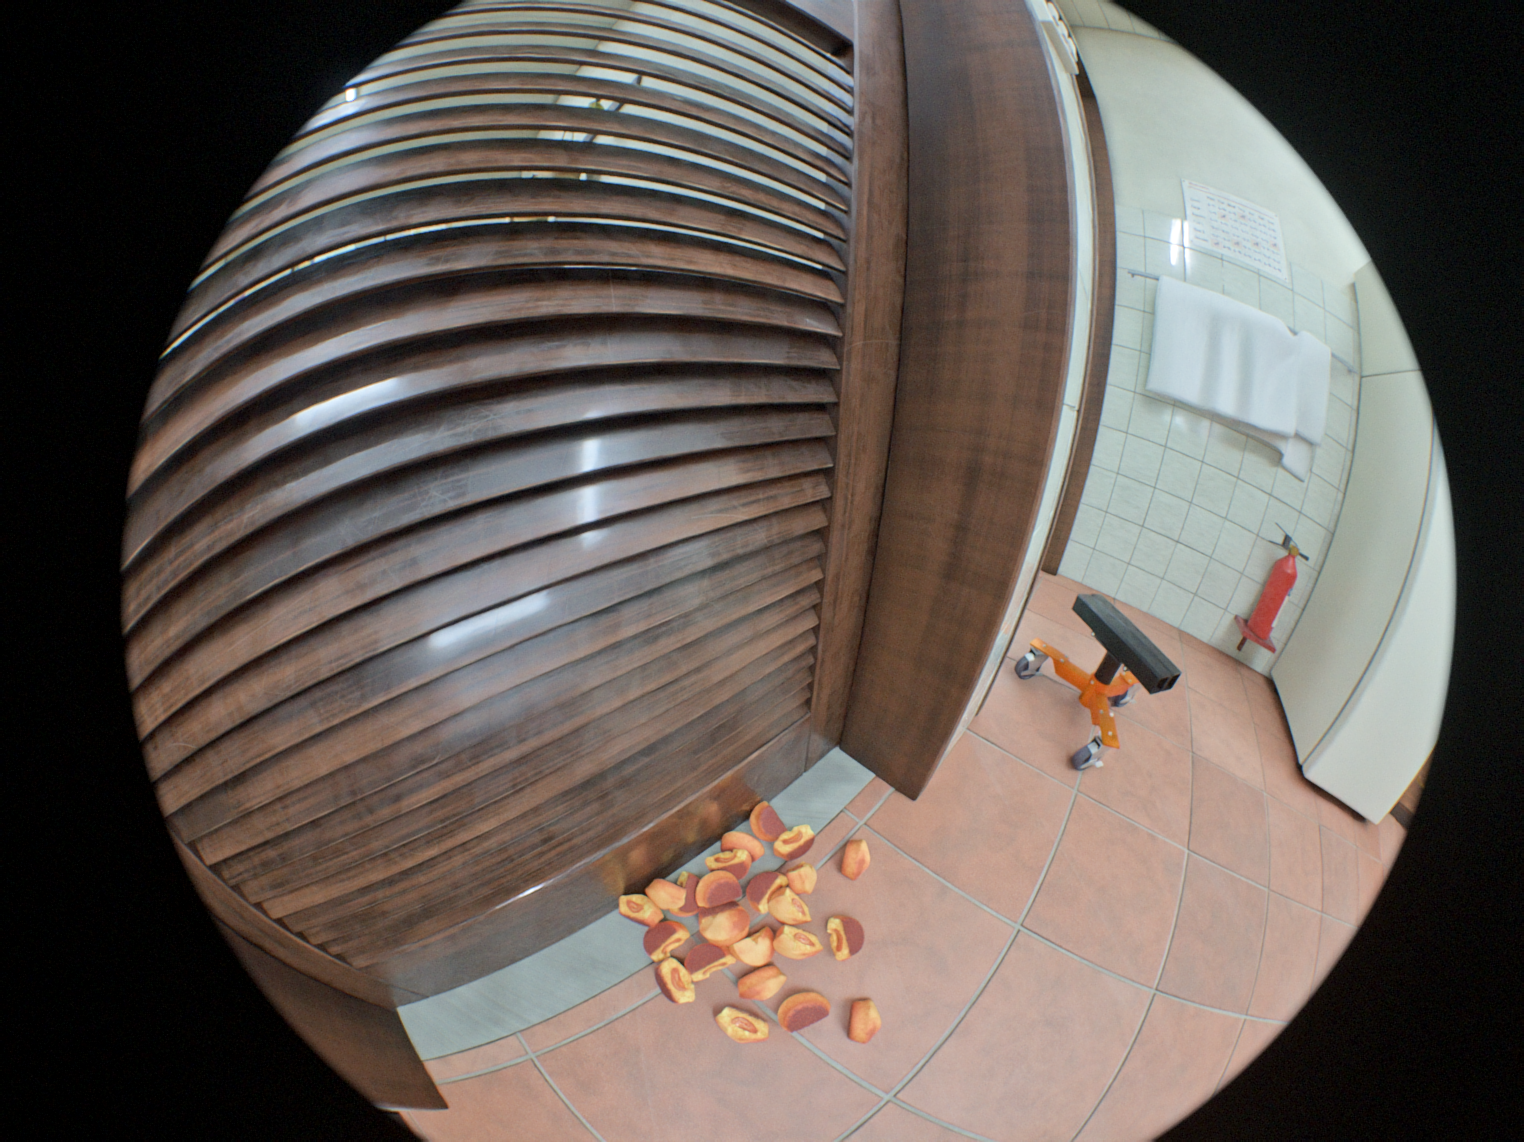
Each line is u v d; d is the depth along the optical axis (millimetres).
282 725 88
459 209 85
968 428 337
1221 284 472
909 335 339
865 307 298
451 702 185
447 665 176
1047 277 222
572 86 70
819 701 531
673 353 213
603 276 168
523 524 192
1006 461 321
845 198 236
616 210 141
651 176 139
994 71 111
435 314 109
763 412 296
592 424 208
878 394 361
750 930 387
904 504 420
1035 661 795
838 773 625
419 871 176
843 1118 145
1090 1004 210
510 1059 140
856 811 560
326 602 110
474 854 216
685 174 154
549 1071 147
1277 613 607
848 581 457
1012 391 292
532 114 72
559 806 277
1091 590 1241
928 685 478
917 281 306
